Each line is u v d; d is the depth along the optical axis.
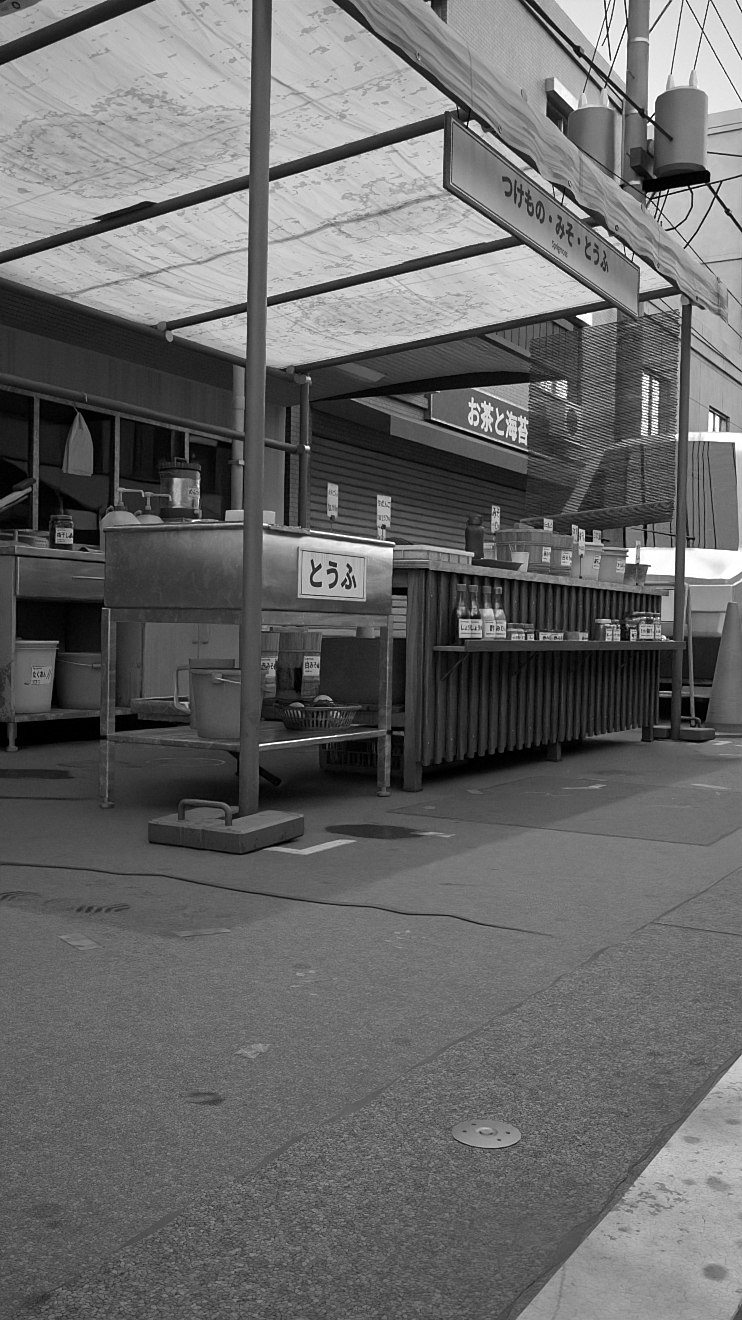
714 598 7.200
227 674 3.363
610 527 6.240
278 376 7.038
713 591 7.202
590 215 4.803
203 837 2.866
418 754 3.957
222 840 2.834
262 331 3.012
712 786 4.278
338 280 5.670
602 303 6.220
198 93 3.767
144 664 5.566
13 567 4.898
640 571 5.898
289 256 5.250
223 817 3.026
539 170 4.041
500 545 4.882
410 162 4.397
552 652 4.875
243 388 7.870
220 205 4.709
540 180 4.601
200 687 3.403
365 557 3.674
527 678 4.663
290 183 4.543
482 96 3.659
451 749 4.109
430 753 4.015
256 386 3.009
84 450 5.733
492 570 4.307
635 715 5.730
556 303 6.183
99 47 3.505
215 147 4.164
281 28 3.428
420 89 3.872
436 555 4.047
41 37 3.418
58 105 3.824
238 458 7.863
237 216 4.794
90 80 3.679
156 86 3.727
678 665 6.105
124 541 3.435
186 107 3.836
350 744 4.683
